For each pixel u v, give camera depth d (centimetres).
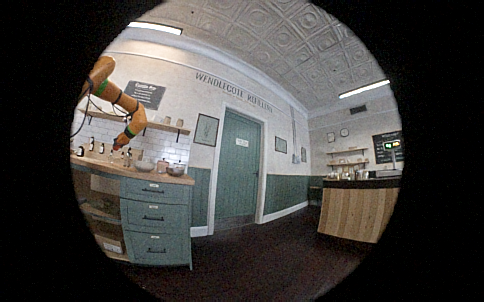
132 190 52.8
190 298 30.6
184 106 137.2
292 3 56.0
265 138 211.0
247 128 206.0
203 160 144.3
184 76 139.2
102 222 54.7
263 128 218.2
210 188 144.2
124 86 89.0
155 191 58.5
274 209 204.9
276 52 154.9
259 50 157.8
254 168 203.1
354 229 70.8
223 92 174.5
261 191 192.5
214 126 157.9
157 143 113.9
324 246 85.6
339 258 55.1
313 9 53.1
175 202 67.6
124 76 87.1
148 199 57.6
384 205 47.5
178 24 96.4
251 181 195.9
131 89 94.7
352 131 213.9
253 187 196.7
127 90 91.4
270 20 94.1
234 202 172.3
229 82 182.5
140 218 51.8
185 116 137.0
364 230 58.8
